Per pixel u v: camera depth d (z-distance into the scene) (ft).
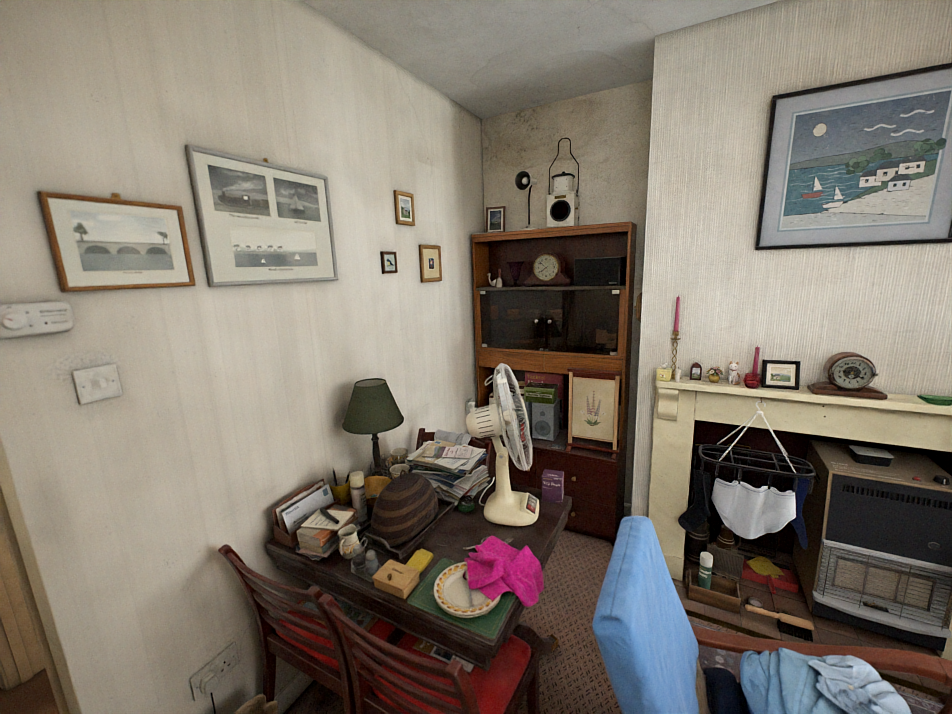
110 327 3.468
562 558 7.861
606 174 7.987
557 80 7.233
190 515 4.141
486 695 3.863
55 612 3.279
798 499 6.126
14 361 2.986
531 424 9.047
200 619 4.299
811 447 6.762
